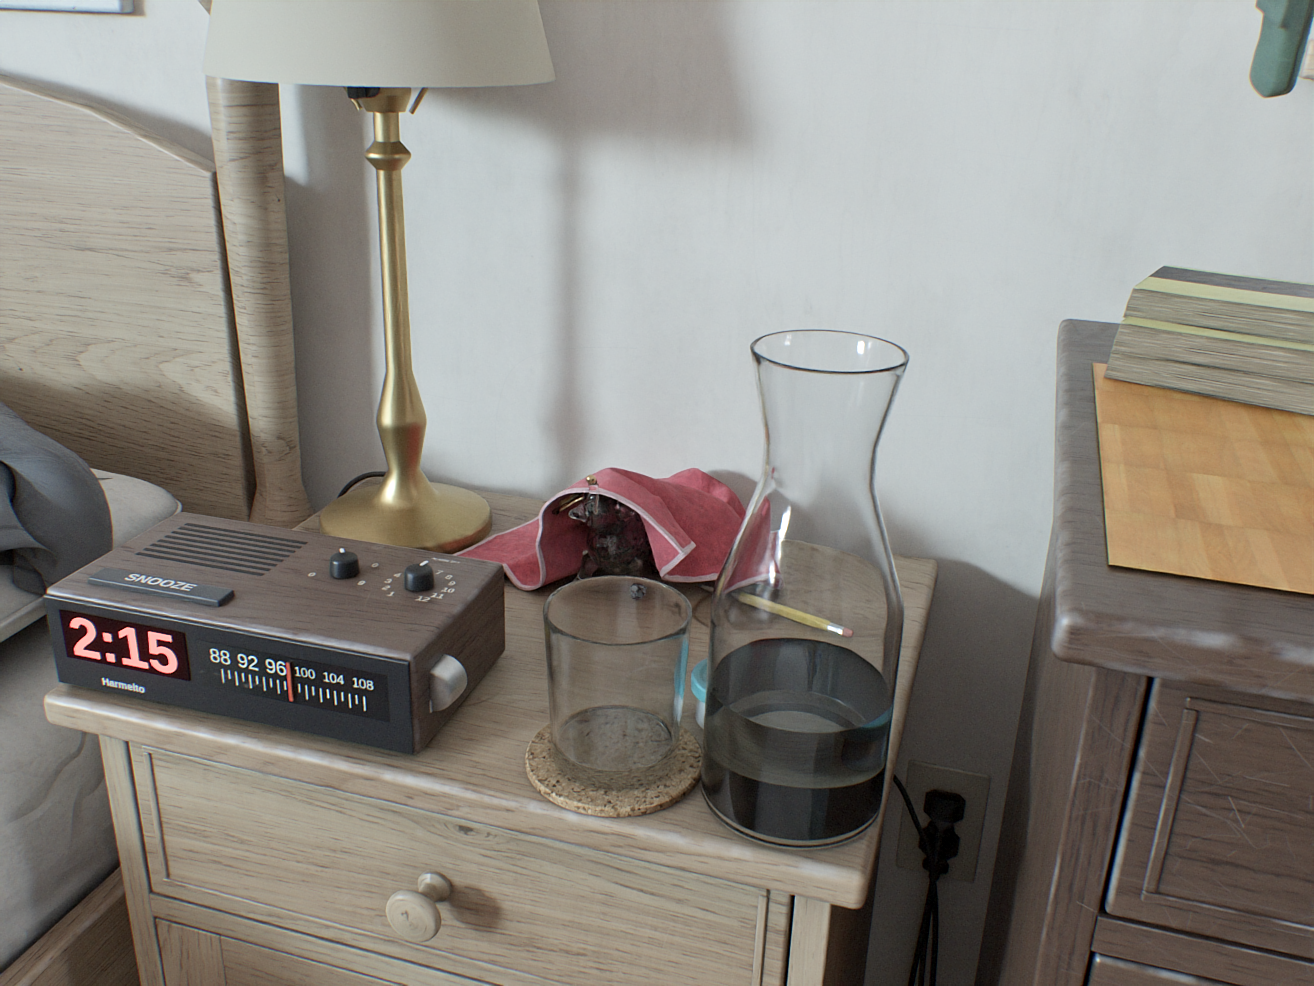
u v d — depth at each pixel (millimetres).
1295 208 813
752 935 660
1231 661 423
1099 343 791
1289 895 471
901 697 759
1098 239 857
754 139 904
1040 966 517
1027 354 900
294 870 751
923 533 975
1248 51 789
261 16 743
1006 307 893
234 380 1041
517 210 981
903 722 741
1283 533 502
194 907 791
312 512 1088
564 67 928
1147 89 815
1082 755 476
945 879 1086
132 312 1045
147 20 1019
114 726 721
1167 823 474
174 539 781
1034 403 912
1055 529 523
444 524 940
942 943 1111
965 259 889
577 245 976
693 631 830
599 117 933
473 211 993
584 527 897
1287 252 824
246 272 982
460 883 712
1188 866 480
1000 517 951
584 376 1016
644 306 977
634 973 696
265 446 1043
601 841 640
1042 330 891
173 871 785
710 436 1001
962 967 1114
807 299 935
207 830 761
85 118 990
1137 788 475
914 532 977
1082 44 817
